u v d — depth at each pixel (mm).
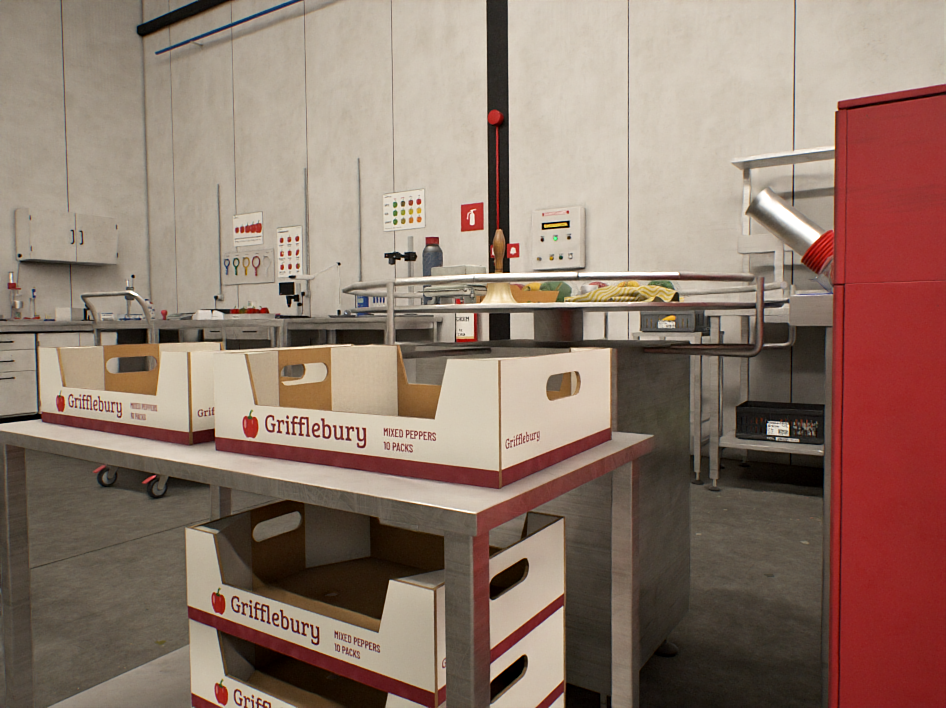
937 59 3539
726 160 4127
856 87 3741
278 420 791
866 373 808
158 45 7187
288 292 5726
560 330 1630
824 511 1265
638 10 4383
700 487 3489
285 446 787
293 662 1017
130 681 1209
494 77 4980
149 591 2207
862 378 811
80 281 6832
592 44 4562
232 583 921
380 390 1057
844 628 832
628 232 4483
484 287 1528
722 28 4109
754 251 3888
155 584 2265
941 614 778
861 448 814
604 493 1372
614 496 919
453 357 1561
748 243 3903
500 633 792
